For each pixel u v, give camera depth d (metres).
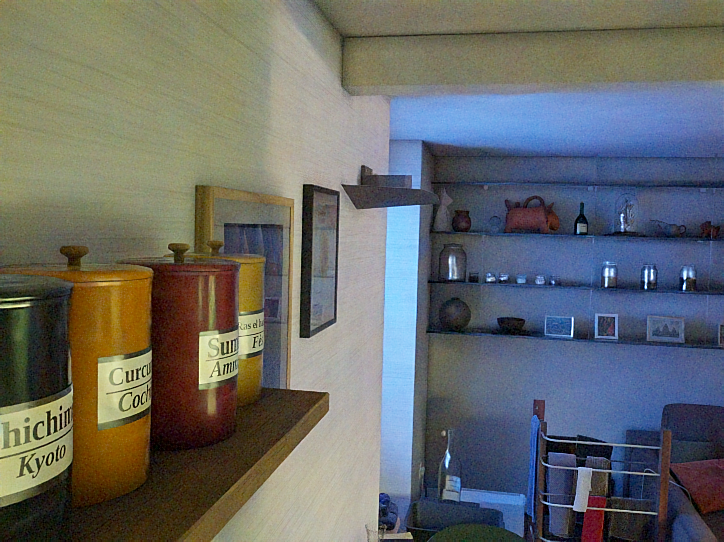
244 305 0.709
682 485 3.939
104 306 0.455
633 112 2.768
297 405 0.726
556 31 1.672
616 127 3.171
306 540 1.610
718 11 1.496
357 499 2.249
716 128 3.122
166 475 0.516
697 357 4.363
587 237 4.219
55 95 0.634
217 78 0.997
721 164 4.271
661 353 4.406
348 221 1.940
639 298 4.414
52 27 0.626
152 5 0.803
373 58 1.766
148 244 0.816
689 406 4.096
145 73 0.793
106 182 0.722
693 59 1.613
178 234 0.893
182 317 0.565
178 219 0.891
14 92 0.580
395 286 3.872
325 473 1.778
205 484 0.500
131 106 0.766
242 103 1.099
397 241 3.856
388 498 3.193
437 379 4.710
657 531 3.269
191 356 0.570
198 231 0.938
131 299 0.472
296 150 1.407
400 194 1.891
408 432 3.905
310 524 1.642
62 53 0.641
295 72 1.379
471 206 4.597
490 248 4.587
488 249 4.590
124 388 0.470
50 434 0.356
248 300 0.713
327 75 1.638
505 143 3.861
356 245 2.068
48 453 0.355
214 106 0.991
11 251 0.584
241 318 0.707
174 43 0.861
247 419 0.669
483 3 1.485
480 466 4.683
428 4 1.501
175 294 0.562
